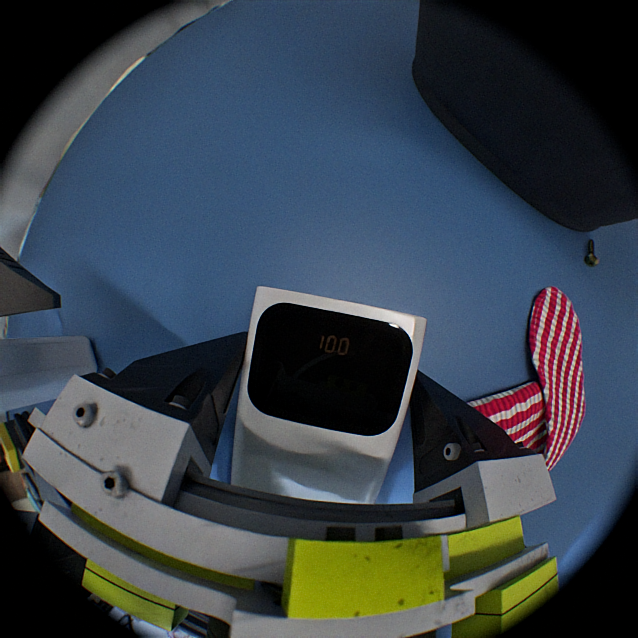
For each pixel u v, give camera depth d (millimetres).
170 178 139
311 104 130
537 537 113
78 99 117
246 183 134
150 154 142
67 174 157
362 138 127
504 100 64
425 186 124
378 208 127
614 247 105
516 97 56
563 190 82
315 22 128
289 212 131
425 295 125
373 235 128
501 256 120
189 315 137
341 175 129
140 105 146
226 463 136
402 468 127
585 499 107
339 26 126
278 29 132
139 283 141
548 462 95
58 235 155
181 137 139
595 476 106
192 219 137
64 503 121
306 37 129
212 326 136
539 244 117
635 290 101
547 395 102
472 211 122
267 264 133
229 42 137
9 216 123
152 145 142
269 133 132
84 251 148
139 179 142
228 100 135
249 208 133
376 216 127
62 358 109
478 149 112
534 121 59
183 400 57
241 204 134
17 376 66
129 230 142
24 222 157
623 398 104
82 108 136
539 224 116
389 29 121
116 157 146
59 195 157
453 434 73
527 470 54
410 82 122
